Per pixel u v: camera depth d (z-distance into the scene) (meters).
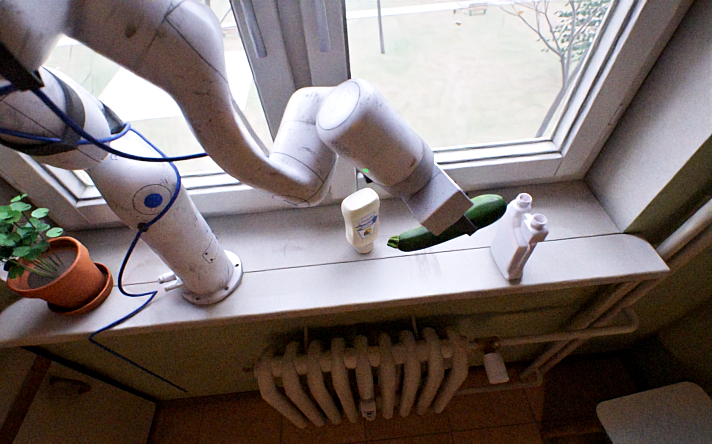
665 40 0.563
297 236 0.748
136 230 0.493
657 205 0.644
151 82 0.286
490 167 0.720
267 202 0.742
